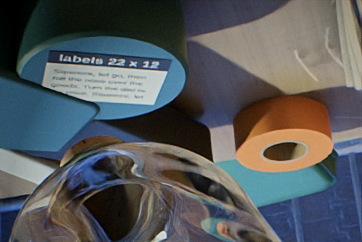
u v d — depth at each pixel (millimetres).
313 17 464
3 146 468
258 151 547
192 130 525
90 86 428
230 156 597
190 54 483
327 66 508
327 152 558
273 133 528
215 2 444
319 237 3169
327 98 541
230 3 446
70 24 393
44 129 457
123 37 395
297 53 493
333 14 463
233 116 549
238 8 450
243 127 538
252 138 531
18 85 417
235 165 934
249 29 467
